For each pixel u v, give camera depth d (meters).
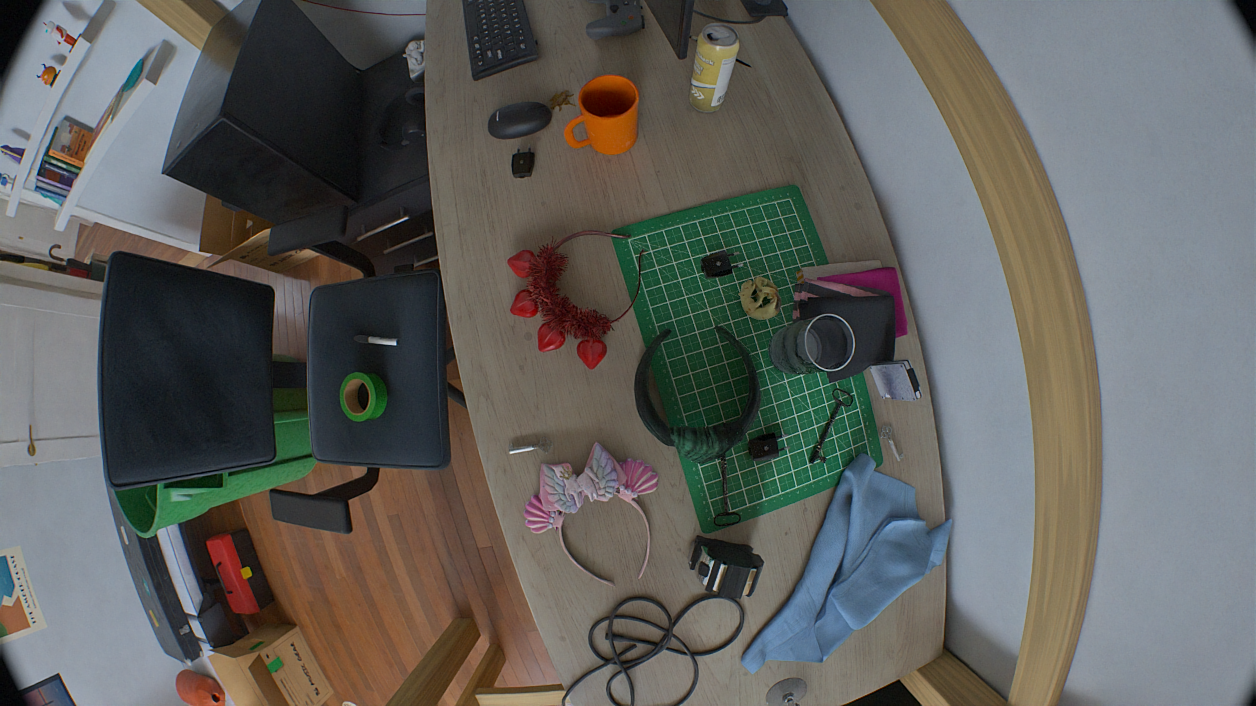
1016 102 0.259
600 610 0.540
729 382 0.548
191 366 0.490
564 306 0.532
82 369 0.759
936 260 0.502
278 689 0.942
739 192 0.560
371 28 0.772
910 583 0.497
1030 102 0.240
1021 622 0.363
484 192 0.562
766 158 0.562
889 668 0.530
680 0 0.309
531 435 0.549
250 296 0.642
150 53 0.309
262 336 0.681
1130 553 0.190
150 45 0.288
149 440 0.371
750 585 0.460
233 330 0.596
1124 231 0.183
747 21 0.560
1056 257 0.259
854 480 0.514
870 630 0.534
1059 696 0.232
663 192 0.560
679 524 0.544
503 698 0.961
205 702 0.720
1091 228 0.225
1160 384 0.167
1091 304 0.249
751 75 0.568
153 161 0.632
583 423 0.550
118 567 0.766
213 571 1.267
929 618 0.533
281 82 0.483
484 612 1.264
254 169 0.503
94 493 0.751
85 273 0.832
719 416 0.546
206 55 0.350
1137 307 0.187
